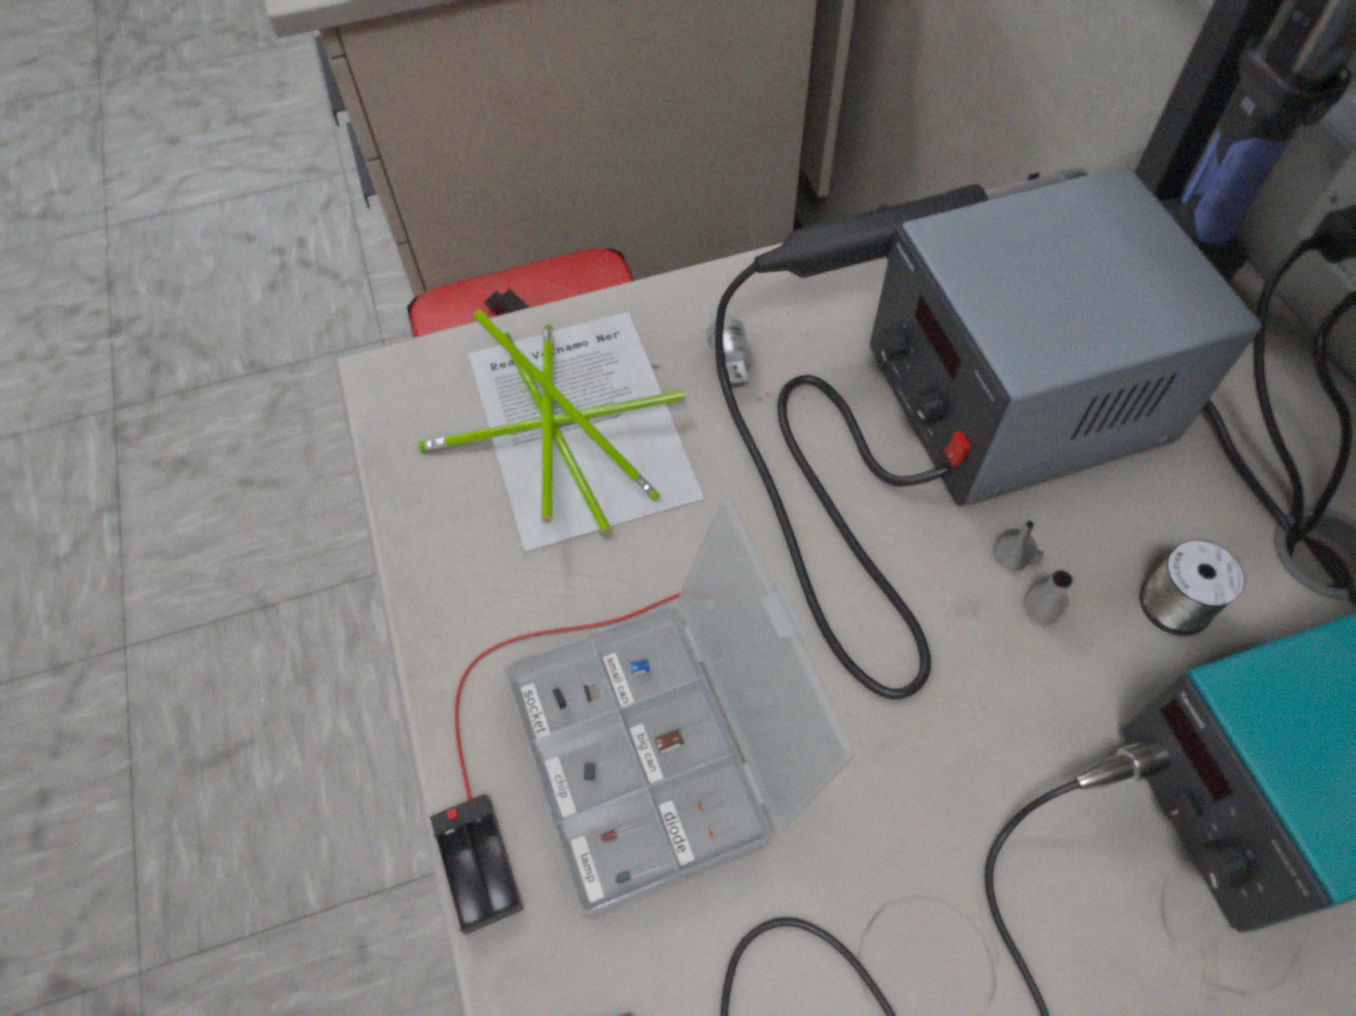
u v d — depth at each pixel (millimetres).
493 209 1273
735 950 527
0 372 1698
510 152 1210
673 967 527
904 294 649
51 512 1551
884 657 615
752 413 712
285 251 1833
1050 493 673
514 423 695
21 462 1601
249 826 1297
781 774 579
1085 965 524
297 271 1806
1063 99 944
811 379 719
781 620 629
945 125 1168
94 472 1588
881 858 553
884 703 599
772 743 588
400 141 1150
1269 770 480
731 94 1244
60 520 1543
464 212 1262
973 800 569
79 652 1428
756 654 617
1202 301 594
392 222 1241
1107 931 532
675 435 703
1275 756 483
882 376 727
